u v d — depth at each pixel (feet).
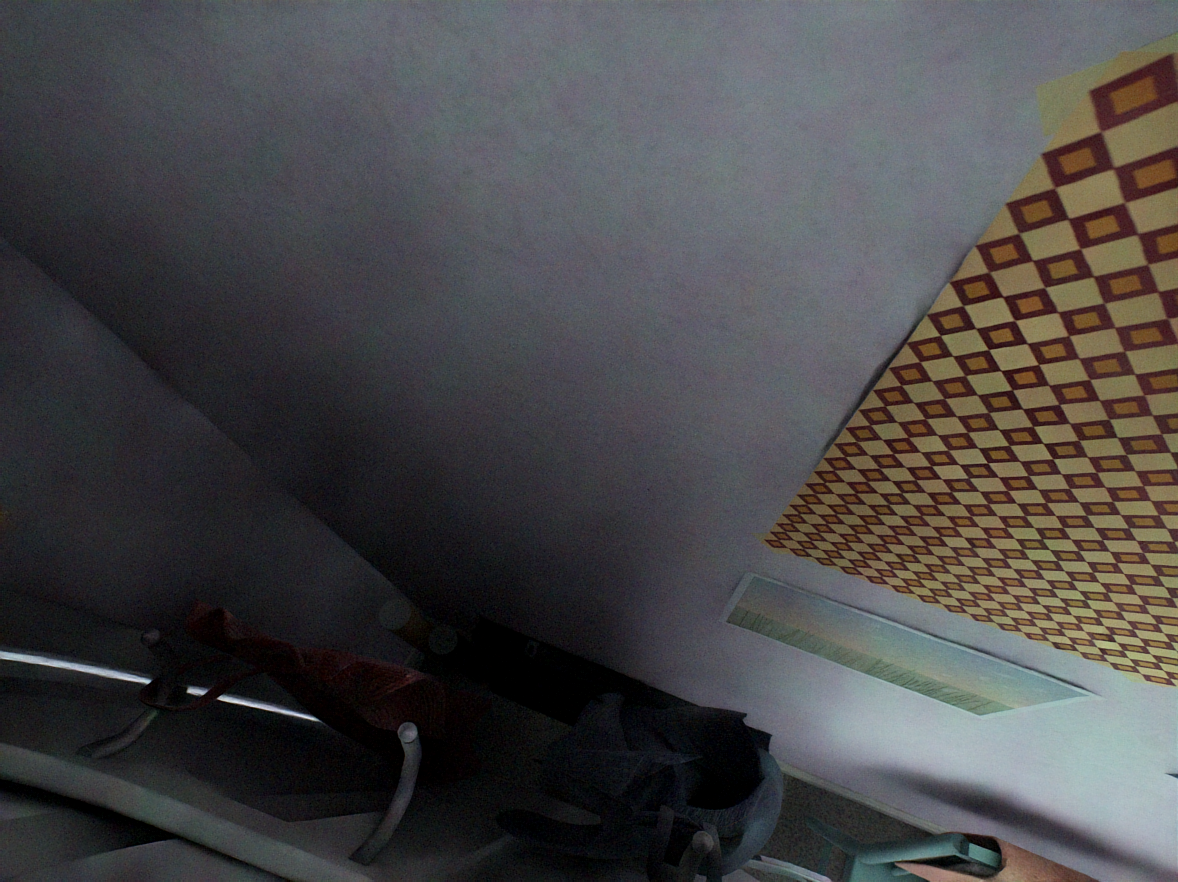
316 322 1.692
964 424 1.096
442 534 3.231
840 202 0.834
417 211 1.157
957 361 0.985
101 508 2.583
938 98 0.687
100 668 2.842
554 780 2.299
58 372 2.253
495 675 5.851
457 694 2.849
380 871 1.062
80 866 0.835
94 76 1.175
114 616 2.818
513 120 0.912
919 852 3.792
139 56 1.086
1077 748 2.395
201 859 0.971
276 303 1.683
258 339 1.934
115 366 2.443
